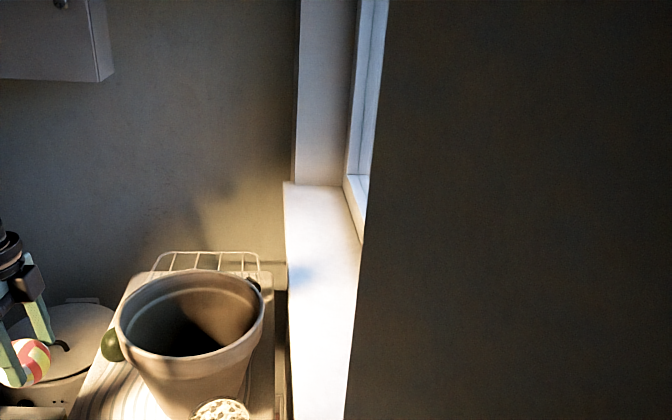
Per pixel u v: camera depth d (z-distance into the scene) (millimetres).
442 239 186
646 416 85
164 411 864
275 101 1419
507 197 136
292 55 1366
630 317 89
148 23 1287
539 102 120
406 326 233
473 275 158
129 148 1431
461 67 170
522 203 128
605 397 96
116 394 930
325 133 1241
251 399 943
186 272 939
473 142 159
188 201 1529
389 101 271
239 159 1486
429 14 205
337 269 940
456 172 173
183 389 788
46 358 635
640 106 88
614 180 94
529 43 125
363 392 336
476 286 156
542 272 118
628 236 90
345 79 1185
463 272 166
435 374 192
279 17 1317
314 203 1200
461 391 167
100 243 1560
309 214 1144
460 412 167
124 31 1289
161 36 1305
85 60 1170
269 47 1349
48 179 1445
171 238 1581
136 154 1442
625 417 90
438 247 191
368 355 320
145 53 1319
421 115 214
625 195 91
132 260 1601
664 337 82
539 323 119
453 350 174
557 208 112
